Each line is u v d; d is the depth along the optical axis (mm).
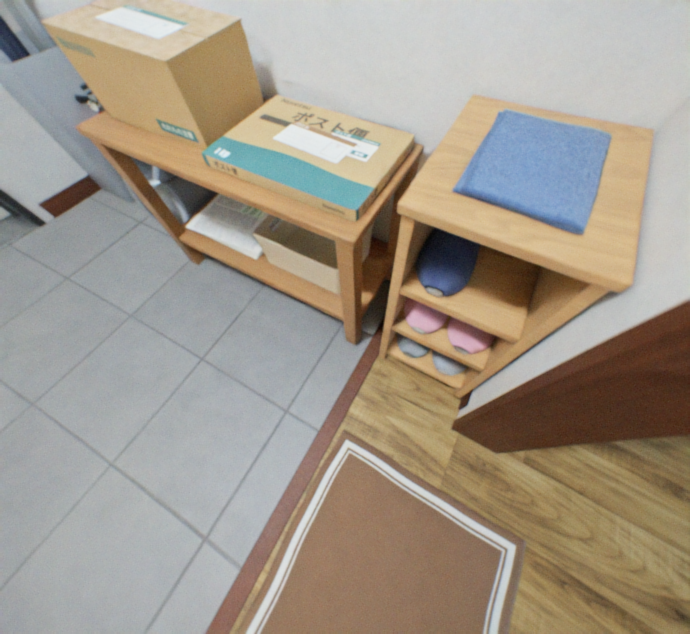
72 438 725
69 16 519
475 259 487
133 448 710
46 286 953
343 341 842
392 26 462
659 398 276
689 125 341
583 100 422
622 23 359
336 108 612
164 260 1002
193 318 887
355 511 635
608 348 271
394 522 625
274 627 553
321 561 595
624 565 596
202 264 990
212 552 610
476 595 569
